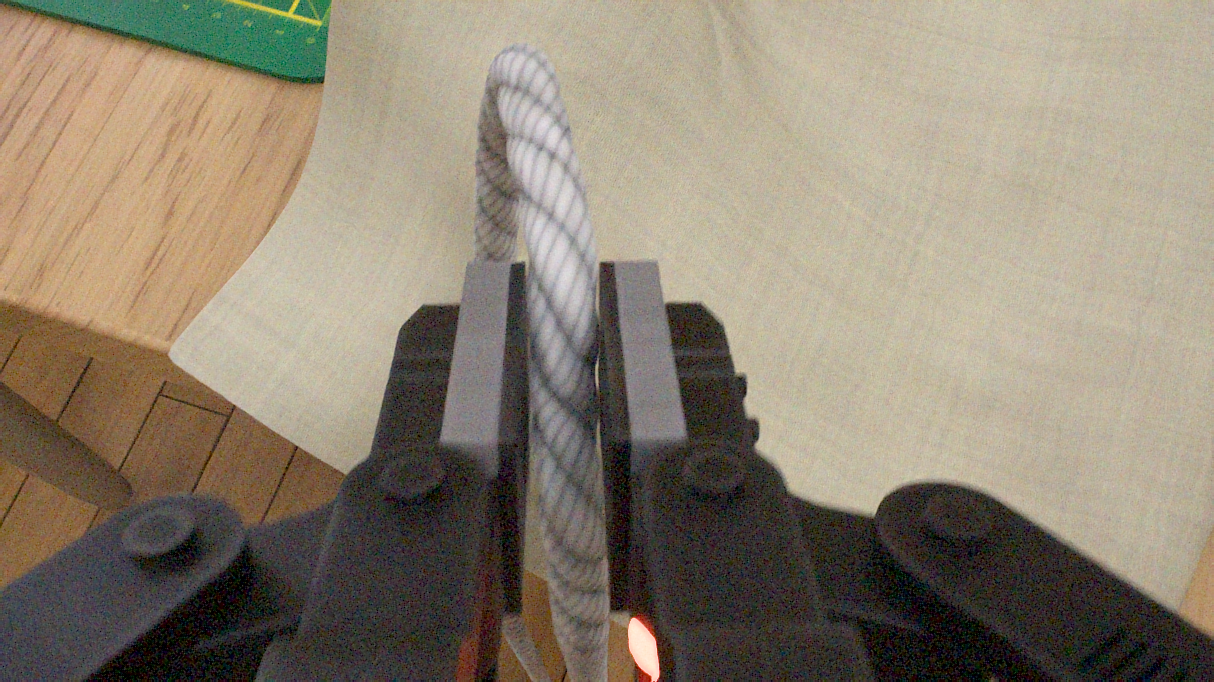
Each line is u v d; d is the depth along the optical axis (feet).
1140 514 0.813
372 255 0.898
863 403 0.870
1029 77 0.998
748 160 0.861
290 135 0.991
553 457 0.415
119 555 0.263
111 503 3.281
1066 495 0.834
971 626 0.253
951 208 0.926
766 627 0.231
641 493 0.288
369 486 0.286
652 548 0.267
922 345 0.894
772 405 0.850
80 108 1.001
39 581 0.255
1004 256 0.923
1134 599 0.255
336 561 0.262
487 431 0.312
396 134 0.867
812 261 0.881
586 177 0.812
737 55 0.891
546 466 0.416
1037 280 0.919
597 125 0.806
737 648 0.220
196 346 0.902
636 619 0.310
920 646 0.271
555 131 0.414
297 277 0.920
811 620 0.248
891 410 0.872
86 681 0.232
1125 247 0.912
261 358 0.897
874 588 0.279
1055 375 0.882
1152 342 0.873
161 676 0.263
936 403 0.877
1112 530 0.812
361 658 0.216
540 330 0.389
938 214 0.924
